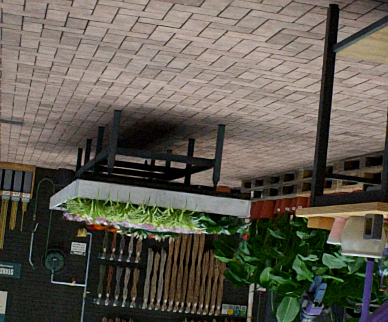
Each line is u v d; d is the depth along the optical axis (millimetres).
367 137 7049
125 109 6986
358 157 8212
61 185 13611
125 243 13915
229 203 7042
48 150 10936
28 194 13418
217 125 7315
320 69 4808
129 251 13771
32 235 13547
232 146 8580
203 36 4369
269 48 4466
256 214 11507
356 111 5954
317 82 5162
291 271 11185
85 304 13720
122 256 13879
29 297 13553
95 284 13774
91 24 4358
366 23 3799
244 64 4902
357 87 5165
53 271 13629
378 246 3086
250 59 4759
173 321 13981
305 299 3400
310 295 3429
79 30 4508
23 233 13604
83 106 7059
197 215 7099
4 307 13457
